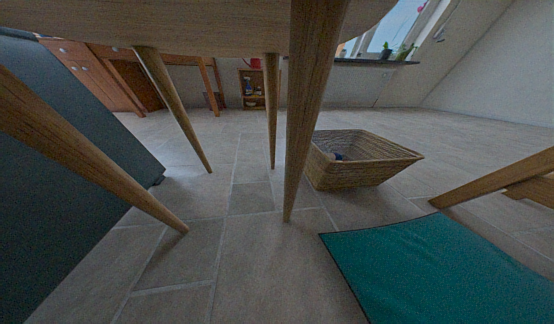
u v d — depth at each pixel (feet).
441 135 3.455
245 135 3.185
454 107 6.291
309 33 0.275
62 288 0.827
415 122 4.575
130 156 1.277
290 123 0.456
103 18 0.410
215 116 4.723
